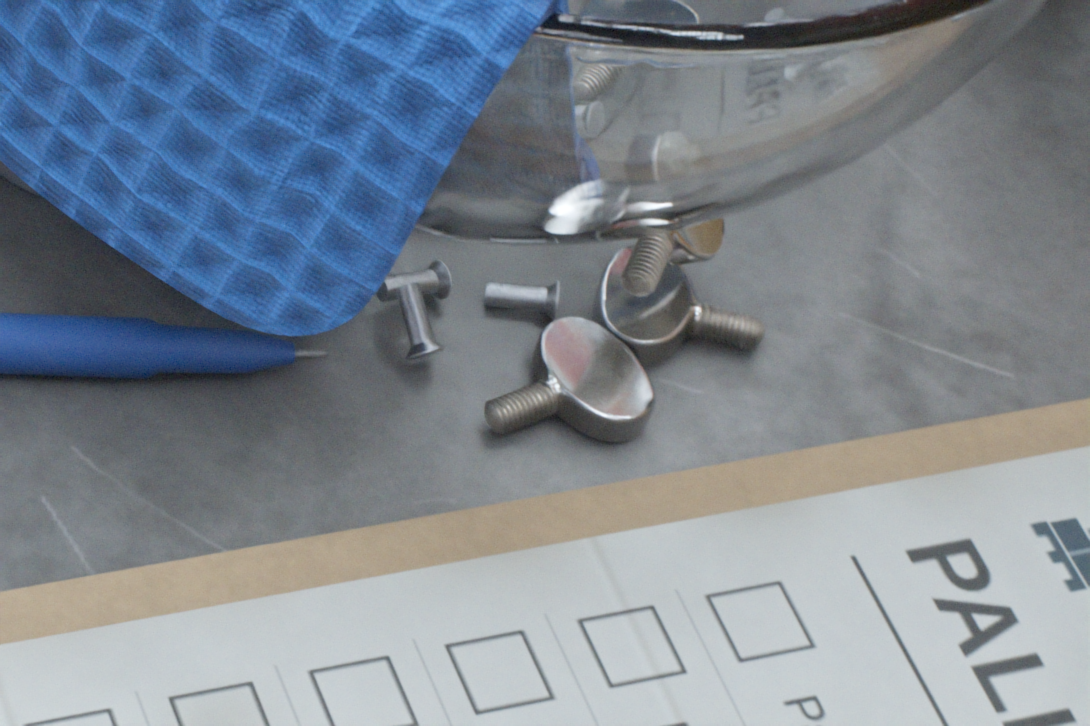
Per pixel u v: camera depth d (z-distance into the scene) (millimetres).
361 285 448
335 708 464
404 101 427
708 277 535
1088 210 557
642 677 474
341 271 448
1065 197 558
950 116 569
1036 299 541
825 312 533
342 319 453
